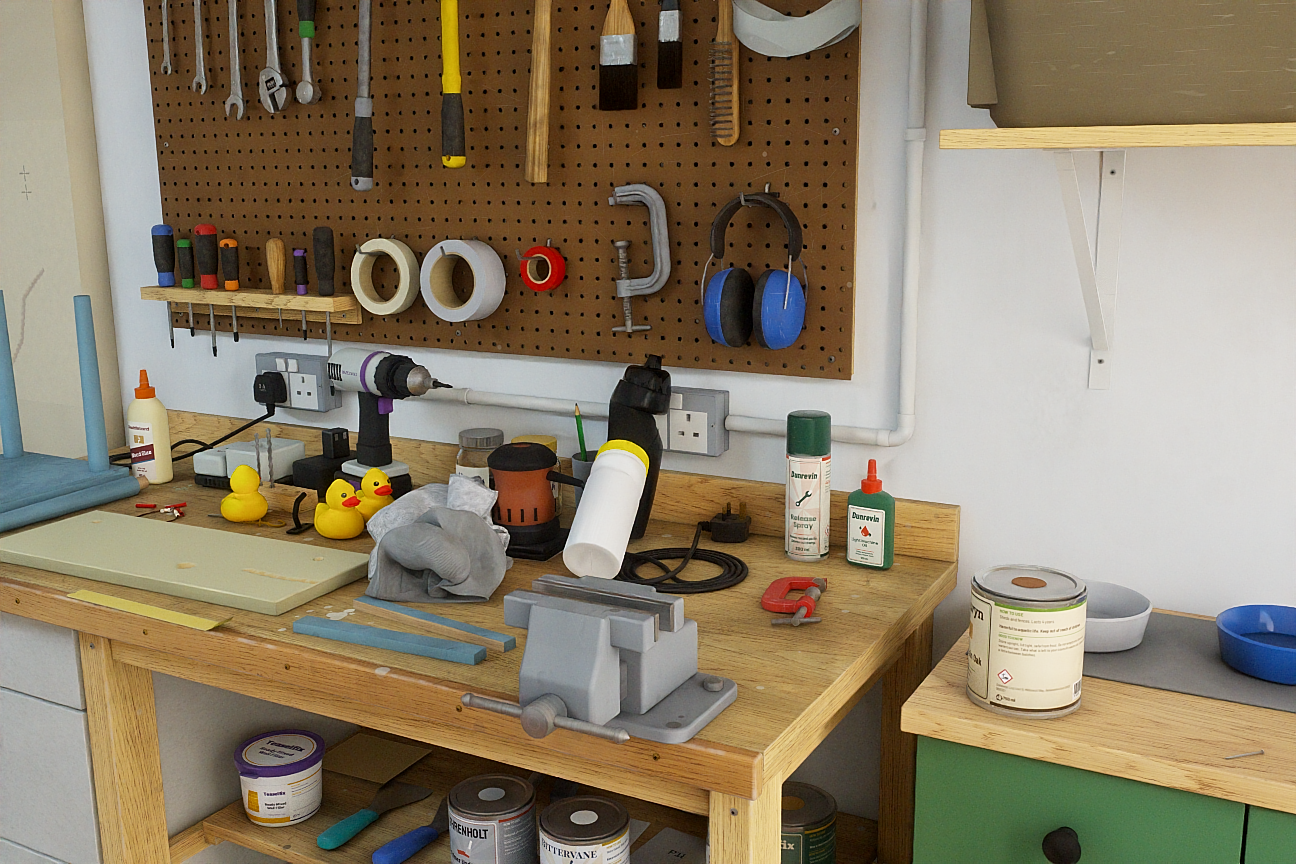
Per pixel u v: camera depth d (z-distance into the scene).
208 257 2.049
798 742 1.169
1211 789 1.101
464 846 1.536
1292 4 1.036
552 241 1.783
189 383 2.232
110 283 2.283
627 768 1.148
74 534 1.692
